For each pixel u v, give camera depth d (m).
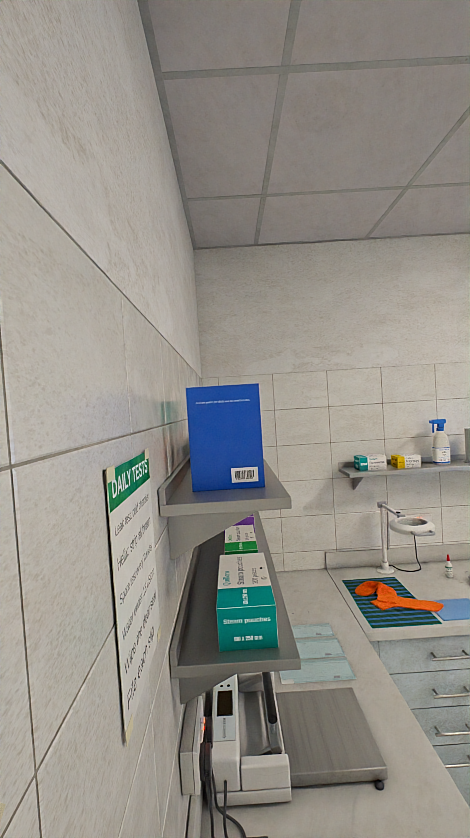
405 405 2.147
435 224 1.985
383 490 2.160
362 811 0.875
